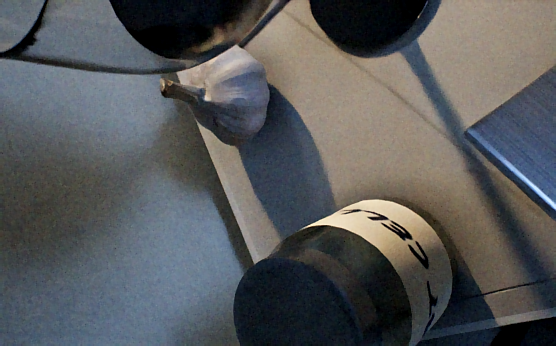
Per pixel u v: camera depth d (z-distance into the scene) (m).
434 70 0.273
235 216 0.371
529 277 0.264
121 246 0.320
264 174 0.350
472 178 0.272
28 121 0.305
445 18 0.265
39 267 0.281
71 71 0.338
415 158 0.288
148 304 0.320
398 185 0.296
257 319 0.238
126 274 0.316
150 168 0.357
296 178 0.335
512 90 0.253
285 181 0.341
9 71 0.307
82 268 0.298
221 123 0.308
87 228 0.308
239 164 0.361
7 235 0.275
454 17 0.263
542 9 0.240
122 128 0.351
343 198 0.318
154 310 0.321
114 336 0.297
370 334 0.210
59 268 0.288
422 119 0.281
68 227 0.300
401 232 0.255
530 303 0.266
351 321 0.208
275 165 0.343
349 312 0.208
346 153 0.312
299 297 0.222
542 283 0.261
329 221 0.255
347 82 0.303
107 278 0.306
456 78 0.268
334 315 0.213
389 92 0.289
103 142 0.337
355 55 0.297
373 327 0.213
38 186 0.296
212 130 0.319
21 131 0.300
